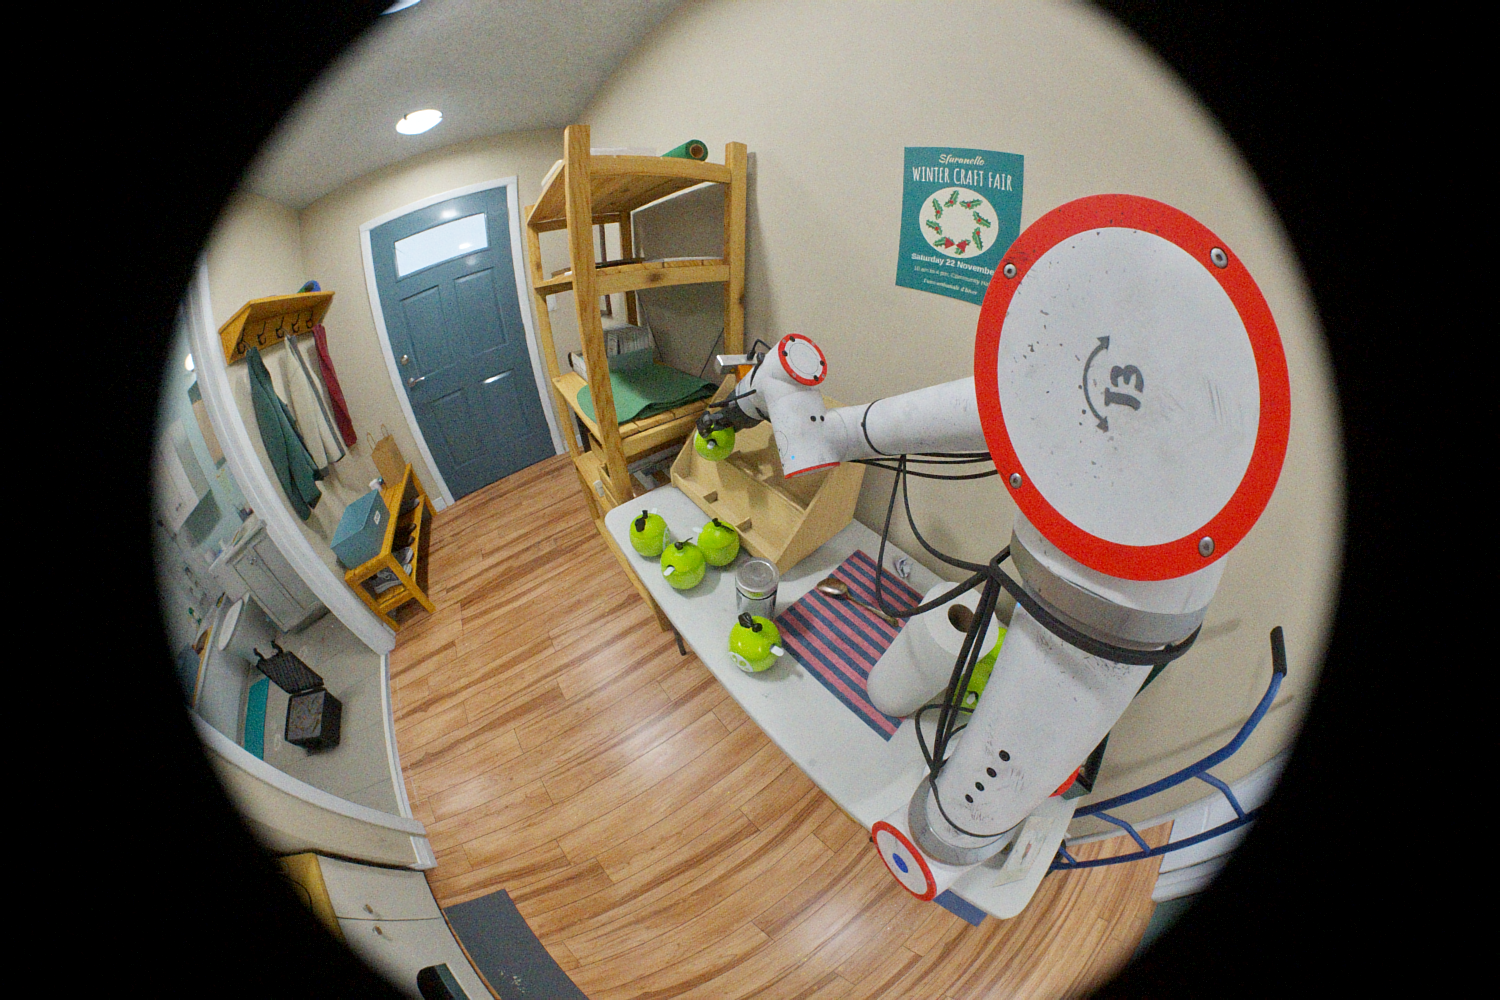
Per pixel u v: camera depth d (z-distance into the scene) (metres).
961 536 0.614
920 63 0.192
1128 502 0.056
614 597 1.448
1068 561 0.081
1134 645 0.057
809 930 0.433
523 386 1.954
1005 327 0.085
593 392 0.670
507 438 2.044
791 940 0.406
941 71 0.184
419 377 1.379
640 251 1.109
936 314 0.477
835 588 0.621
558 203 0.645
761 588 0.506
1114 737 0.334
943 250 0.406
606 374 0.668
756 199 0.624
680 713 1.062
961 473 0.567
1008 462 0.099
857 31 0.193
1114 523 0.061
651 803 0.788
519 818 0.634
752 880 0.593
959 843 0.137
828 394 0.754
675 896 0.530
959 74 0.170
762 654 0.470
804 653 0.541
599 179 0.523
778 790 0.848
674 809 0.780
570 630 1.290
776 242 0.654
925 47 0.159
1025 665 0.110
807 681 0.501
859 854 0.642
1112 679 0.068
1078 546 0.074
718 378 1.069
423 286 1.118
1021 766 0.101
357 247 0.632
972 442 0.276
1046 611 0.092
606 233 1.271
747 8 0.228
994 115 0.191
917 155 0.331
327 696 0.537
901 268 0.481
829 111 0.370
